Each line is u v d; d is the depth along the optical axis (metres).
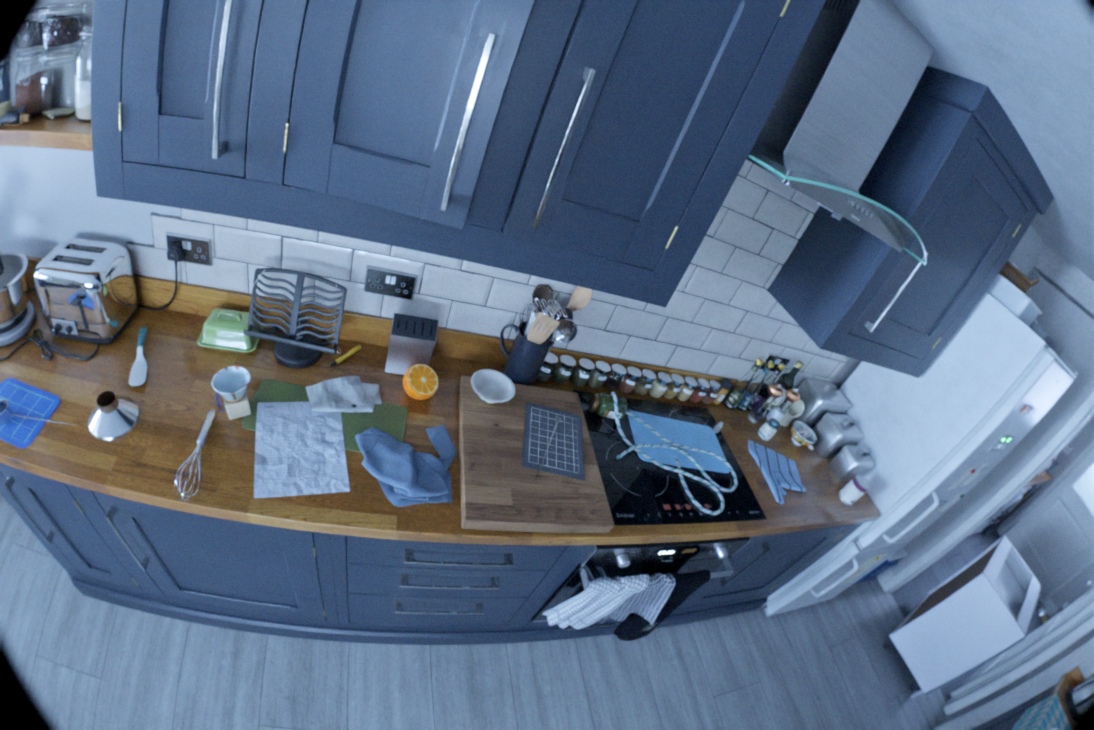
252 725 1.015
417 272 1.220
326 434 1.022
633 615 1.447
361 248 1.140
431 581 1.158
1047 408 1.327
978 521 2.015
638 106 0.739
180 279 1.052
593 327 1.472
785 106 0.930
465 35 0.594
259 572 1.023
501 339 1.402
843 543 1.746
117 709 0.800
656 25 0.648
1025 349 1.144
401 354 1.246
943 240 1.091
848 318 1.206
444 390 1.300
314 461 0.958
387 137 0.682
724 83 0.729
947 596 1.931
